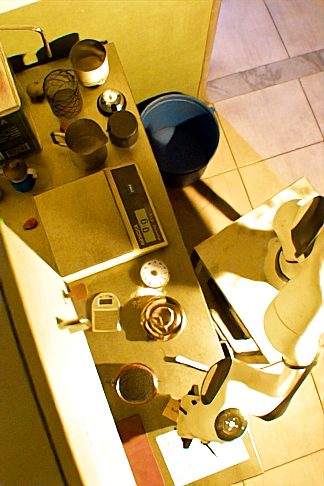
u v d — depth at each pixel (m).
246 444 1.779
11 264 0.700
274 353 1.833
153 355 1.818
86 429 0.822
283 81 2.885
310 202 1.204
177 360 1.787
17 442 0.666
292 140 2.842
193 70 2.443
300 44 2.920
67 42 1.922
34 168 1.902
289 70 2.895
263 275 1.869
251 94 2.875
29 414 0.672
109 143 1.916
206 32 2.160
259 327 1.844
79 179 1.809
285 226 1.515
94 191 1.804
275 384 1.388
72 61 1.884
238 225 1.892
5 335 0.685
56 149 1.912
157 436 1.781
